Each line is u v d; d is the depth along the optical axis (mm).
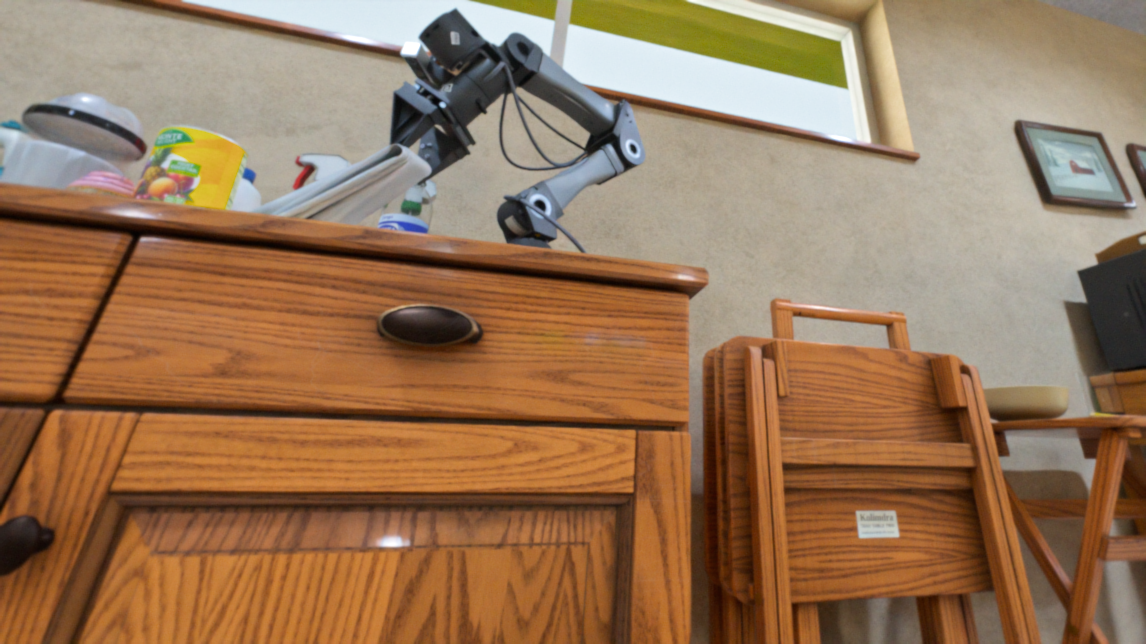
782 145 1298
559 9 1420
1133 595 1081
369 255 505
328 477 421
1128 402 1181
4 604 344
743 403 749
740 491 699
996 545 734
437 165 731
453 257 509
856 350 840
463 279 514
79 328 414
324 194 579
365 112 1014
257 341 444
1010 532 744
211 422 414
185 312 437
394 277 497
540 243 711
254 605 379
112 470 386
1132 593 1083
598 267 545
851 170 1333
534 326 516
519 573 433
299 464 419
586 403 502
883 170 1367
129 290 432
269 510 410
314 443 427
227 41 990
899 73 1550
